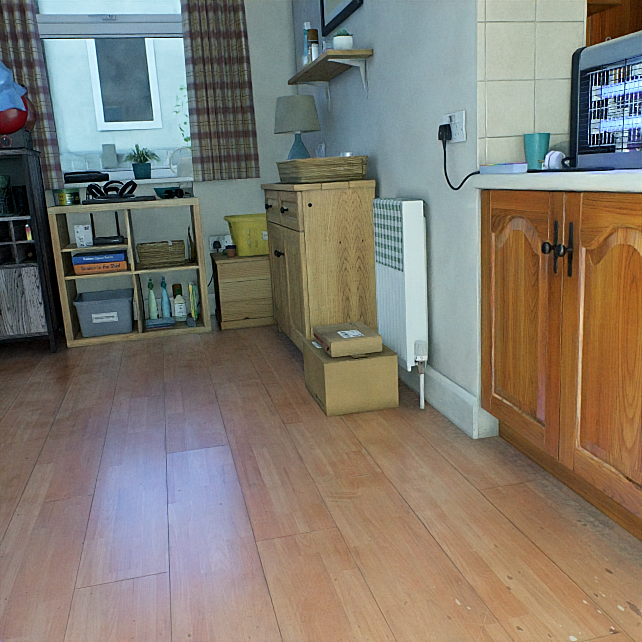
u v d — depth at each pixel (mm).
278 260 3300
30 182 3273
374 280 2825
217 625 1277
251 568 1457
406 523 1605
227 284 3708
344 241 2758
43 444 2229
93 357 3321
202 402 2559
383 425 2227
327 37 3273
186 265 3670
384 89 2562
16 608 1364
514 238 1752
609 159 1441
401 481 1822
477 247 1945
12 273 3330
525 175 1621
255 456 2038
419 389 2494
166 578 1437
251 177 4036
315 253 2738
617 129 1469
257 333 3632
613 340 1400
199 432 2257
